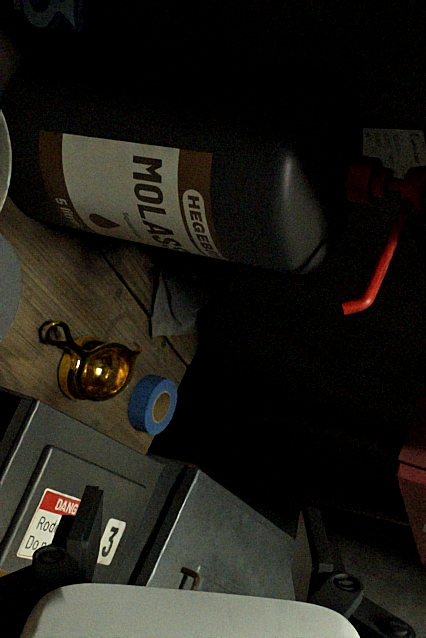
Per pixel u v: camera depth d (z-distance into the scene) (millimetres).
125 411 865
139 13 673
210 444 2082
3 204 619
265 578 1500
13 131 579
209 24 681
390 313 1030
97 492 277
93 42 672
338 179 511
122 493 725
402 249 876
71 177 563
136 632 195
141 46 712
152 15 668
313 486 1927
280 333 1260
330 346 1220
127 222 567
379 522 1829
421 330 1036
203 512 1332
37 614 202
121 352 763
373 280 474
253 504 1952
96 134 540
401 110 675
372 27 606
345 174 515
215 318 1326
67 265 711
